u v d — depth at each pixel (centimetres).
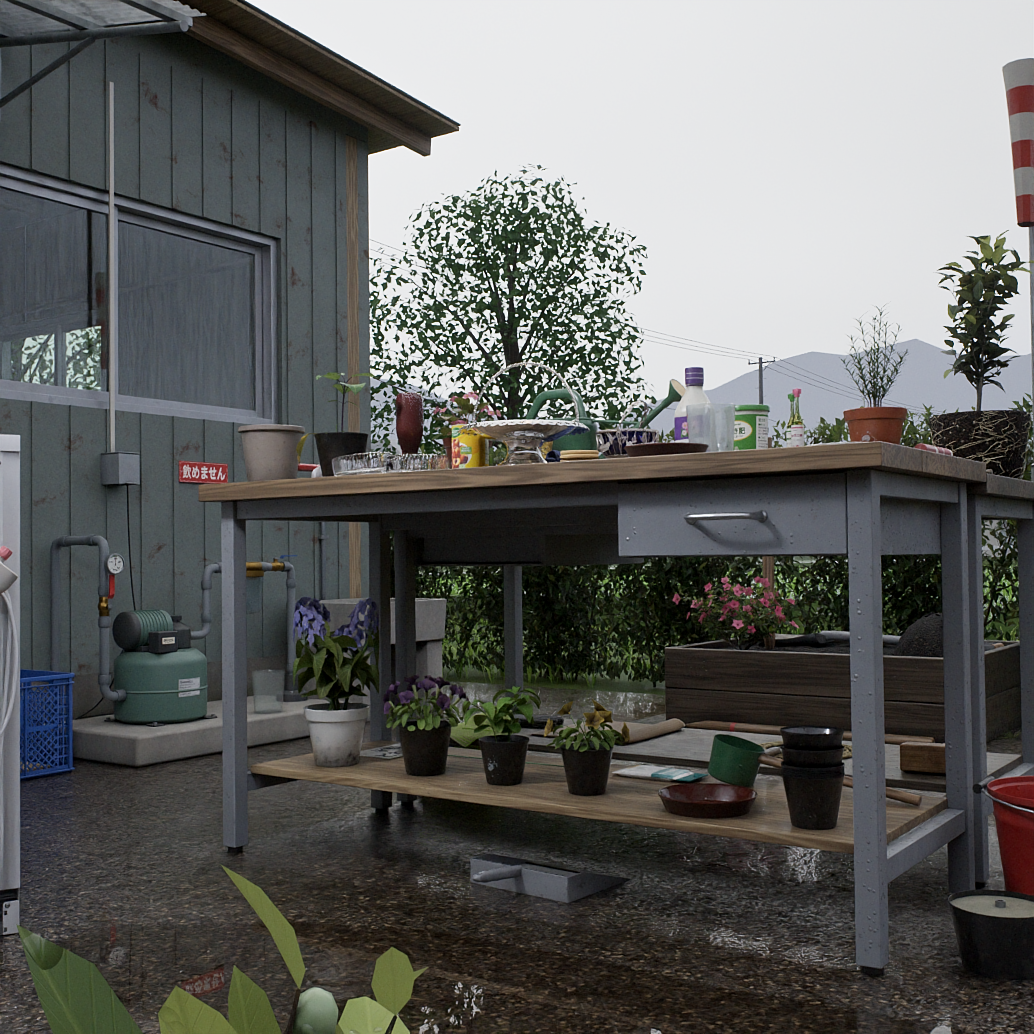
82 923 221.1
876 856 188.6
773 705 434.1
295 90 526.3
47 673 386.4
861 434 233.3
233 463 492.4
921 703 404.2
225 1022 19.8
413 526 308.3
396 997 27.3
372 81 522.1
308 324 529.1
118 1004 11.9
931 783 246.0
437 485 234.9
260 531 503.6
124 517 449.5
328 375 265.4
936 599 537.6
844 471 194.7
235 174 496.5
